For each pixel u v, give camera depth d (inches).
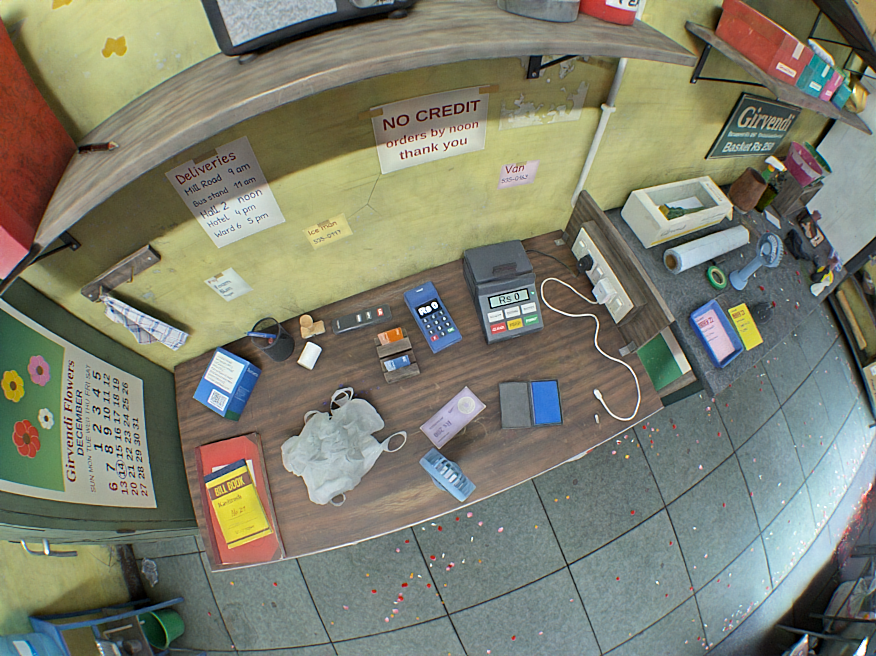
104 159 8.60
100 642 19.46
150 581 45.54
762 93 24.09
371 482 29.42
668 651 39.96
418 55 9.58
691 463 55.49
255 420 31.62
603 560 49.89
